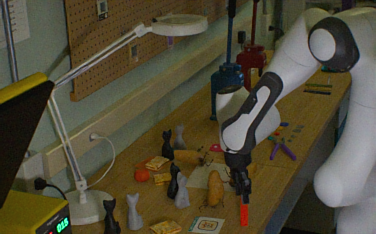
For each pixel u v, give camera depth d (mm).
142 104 2497
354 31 1338
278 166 2274
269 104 1542
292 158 2315
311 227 3309
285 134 2543
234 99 1708
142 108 2501
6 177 1436
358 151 1404
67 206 1669
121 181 2212
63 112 2073
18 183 1882
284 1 4111
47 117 1996
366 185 1423
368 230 1484
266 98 1540
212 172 1972
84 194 2007
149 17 2492
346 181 1406
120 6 2277
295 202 3033
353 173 1407
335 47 1327
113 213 2005
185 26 1844
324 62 1361
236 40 3432
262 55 2902
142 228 1913
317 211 3264
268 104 1543
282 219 2865
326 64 1365
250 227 1892
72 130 2125
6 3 1727
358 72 1365
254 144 1630
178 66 2780
